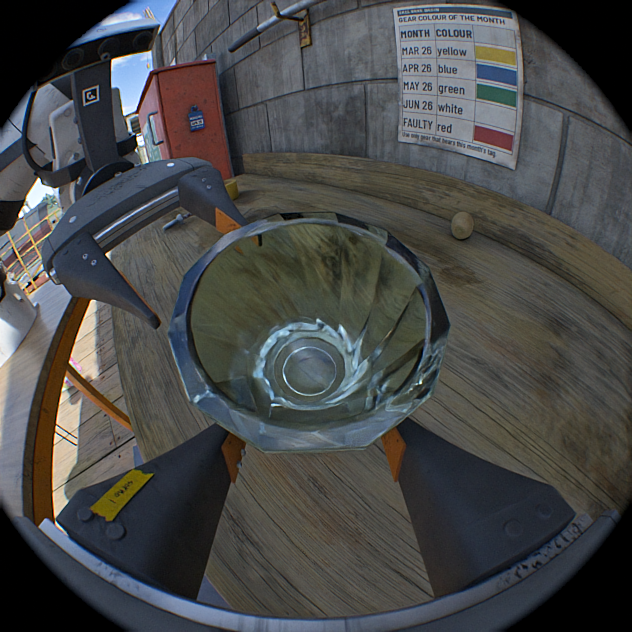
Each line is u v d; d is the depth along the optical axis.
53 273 0.087
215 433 0.069
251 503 0.129
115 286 0.091
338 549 0.105
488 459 0.131
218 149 0.831
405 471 0.061
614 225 0.172
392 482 0.134
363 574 0.090
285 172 0.728
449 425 0.157
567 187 0.227
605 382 0.139
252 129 0.794
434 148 0.401
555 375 0.167
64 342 0.247
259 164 0.806
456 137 0.346
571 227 0.257
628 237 0.152
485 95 0.242
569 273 0.267
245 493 0.134
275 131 0.716
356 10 0.245
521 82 0.170
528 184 0.291
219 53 0.606
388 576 0.086
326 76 0.446
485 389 0.174
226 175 0.926
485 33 0.138
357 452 0.153
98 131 0.087
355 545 0.106
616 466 0.071
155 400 0.187
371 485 0.135
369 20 0.254
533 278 0.283
